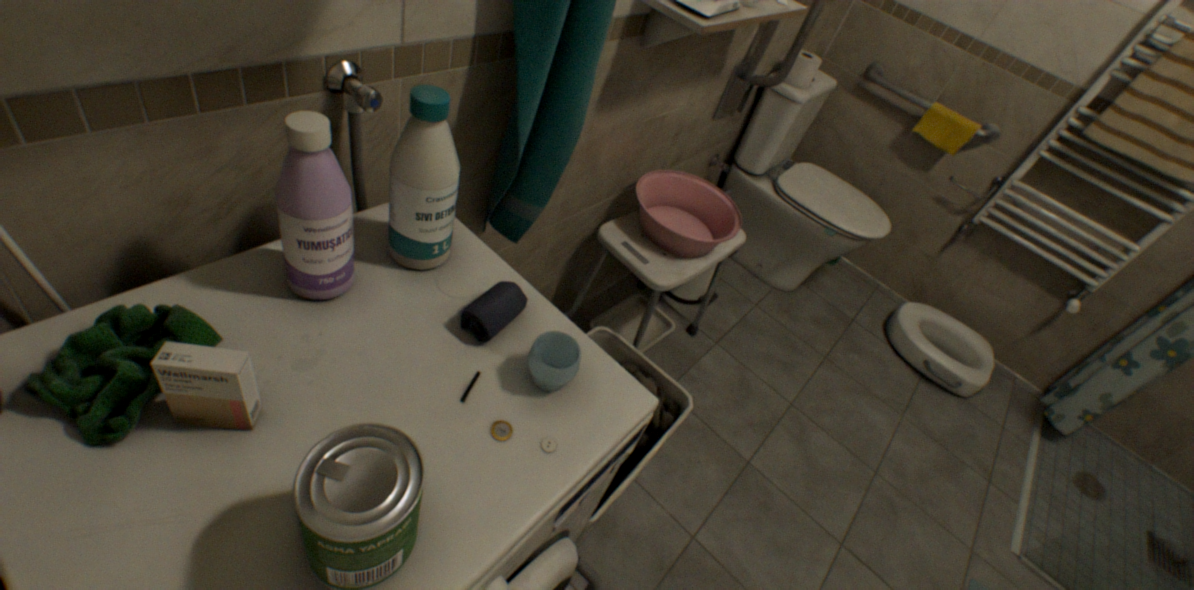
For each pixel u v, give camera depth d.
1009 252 2.294
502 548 0.567
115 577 0.469
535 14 0.875
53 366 0.561
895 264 2.609
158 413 0.571
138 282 0.741
